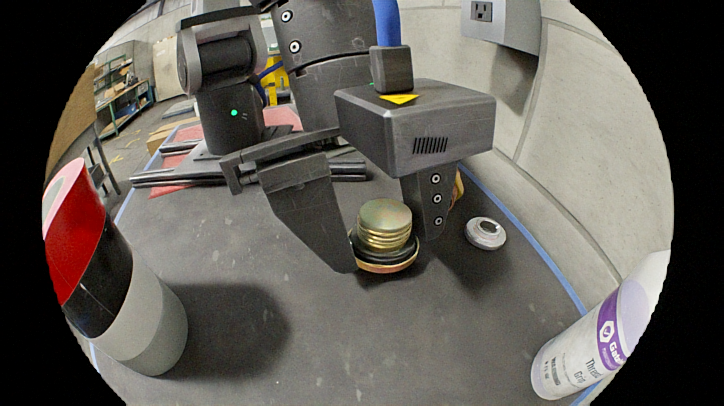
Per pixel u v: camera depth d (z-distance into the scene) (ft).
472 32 0.649
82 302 0.191
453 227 0.784
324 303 0.581
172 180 0.914
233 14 0.597
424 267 0.667
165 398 0.317
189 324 0.498
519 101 0.776
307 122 0.420
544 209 0.789
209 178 0.919
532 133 0.767
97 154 8.934
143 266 0.406
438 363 0.463
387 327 0.536
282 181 0.413
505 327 0.517
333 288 0.615
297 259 0.679
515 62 0.711
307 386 0.421
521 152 0.848
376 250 0.586
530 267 0.655
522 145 0.833
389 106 0.219
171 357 0.395
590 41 0.329
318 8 0.293
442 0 0.901
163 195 0.883
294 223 0.471
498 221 0.808
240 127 0.871
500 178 0.999
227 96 0.765
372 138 0.253
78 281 0.189
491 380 0.414
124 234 0.703
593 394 0.341
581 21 0.290
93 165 4.843
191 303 0.545
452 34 0.976
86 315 0.195
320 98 0.377
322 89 0.368
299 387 0.417
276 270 0.648
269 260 0.672
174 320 0.440
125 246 0.354
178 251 0.672
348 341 0.508
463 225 0.791
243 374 0.425
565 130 0.618
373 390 0.419
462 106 0.228
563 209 0.701
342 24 0.311
